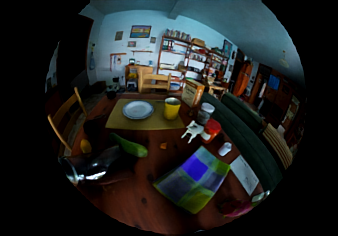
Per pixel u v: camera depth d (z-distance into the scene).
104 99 0.444
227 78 3.249
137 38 1.761
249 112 0.451
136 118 0.357
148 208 0.068
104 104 0.400
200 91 0.535
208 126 0.291
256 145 0.251
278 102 1.733
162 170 0.198
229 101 0.647
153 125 0.365
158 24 1.683
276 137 0.182
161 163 0.220
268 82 2.176
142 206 0.069
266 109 2.271
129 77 1.985
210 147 0.304
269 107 2.324
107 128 0.272
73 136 0.464
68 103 0.180
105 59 1.710
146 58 2.188
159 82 2.415
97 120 0.281
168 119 0.418
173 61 2.477
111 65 1.857
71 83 0.644
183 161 0.234
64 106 0.137
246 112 0.473
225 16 0.993
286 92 1.139
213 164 0.221
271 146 0.192
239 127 0.390
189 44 2.148
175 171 0.188
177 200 0.101
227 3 0.472
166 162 0.226
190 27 1.939
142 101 0.497
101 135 0.229
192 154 0.252
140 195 0.103
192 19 1.760
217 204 0.071
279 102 1.663
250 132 0.342
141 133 0.312
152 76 0.891
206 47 2.166
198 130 0.284
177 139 0.325
